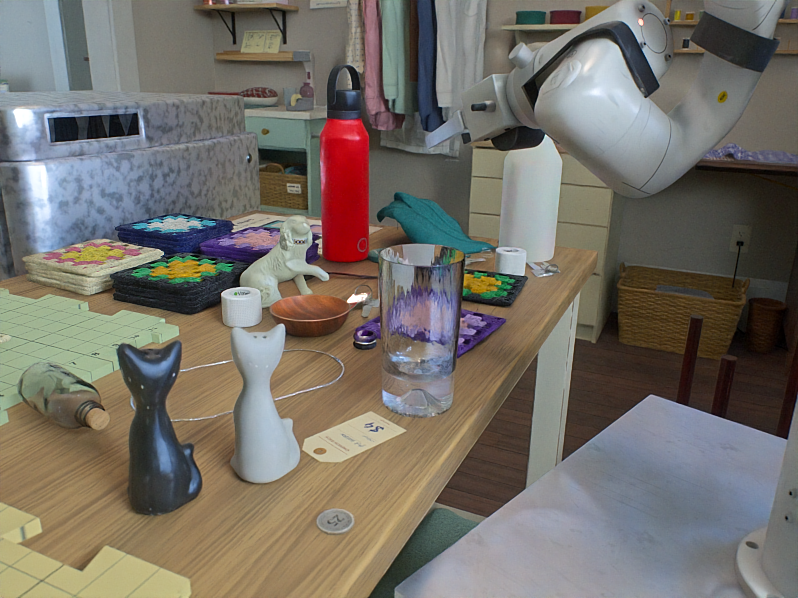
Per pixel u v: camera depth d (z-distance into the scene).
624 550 0.504
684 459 0.625
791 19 2.488
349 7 2.702
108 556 0.386
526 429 2.068
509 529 0.525
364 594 0.405
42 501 0.450
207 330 0.749
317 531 0.426
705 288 2.844
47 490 0.462
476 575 0.476
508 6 2.944
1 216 1.176
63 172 1.184
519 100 0.651
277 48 3.445
